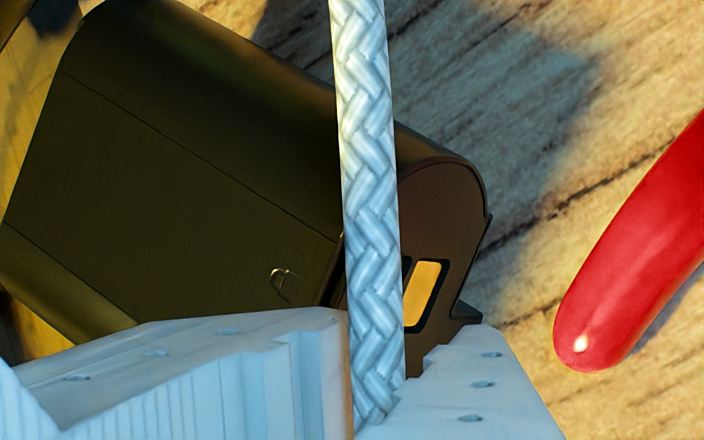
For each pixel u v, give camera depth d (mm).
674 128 203
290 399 151
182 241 207
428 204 198
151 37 218
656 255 193
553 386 211
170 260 208
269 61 213
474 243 209
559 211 212
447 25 225
